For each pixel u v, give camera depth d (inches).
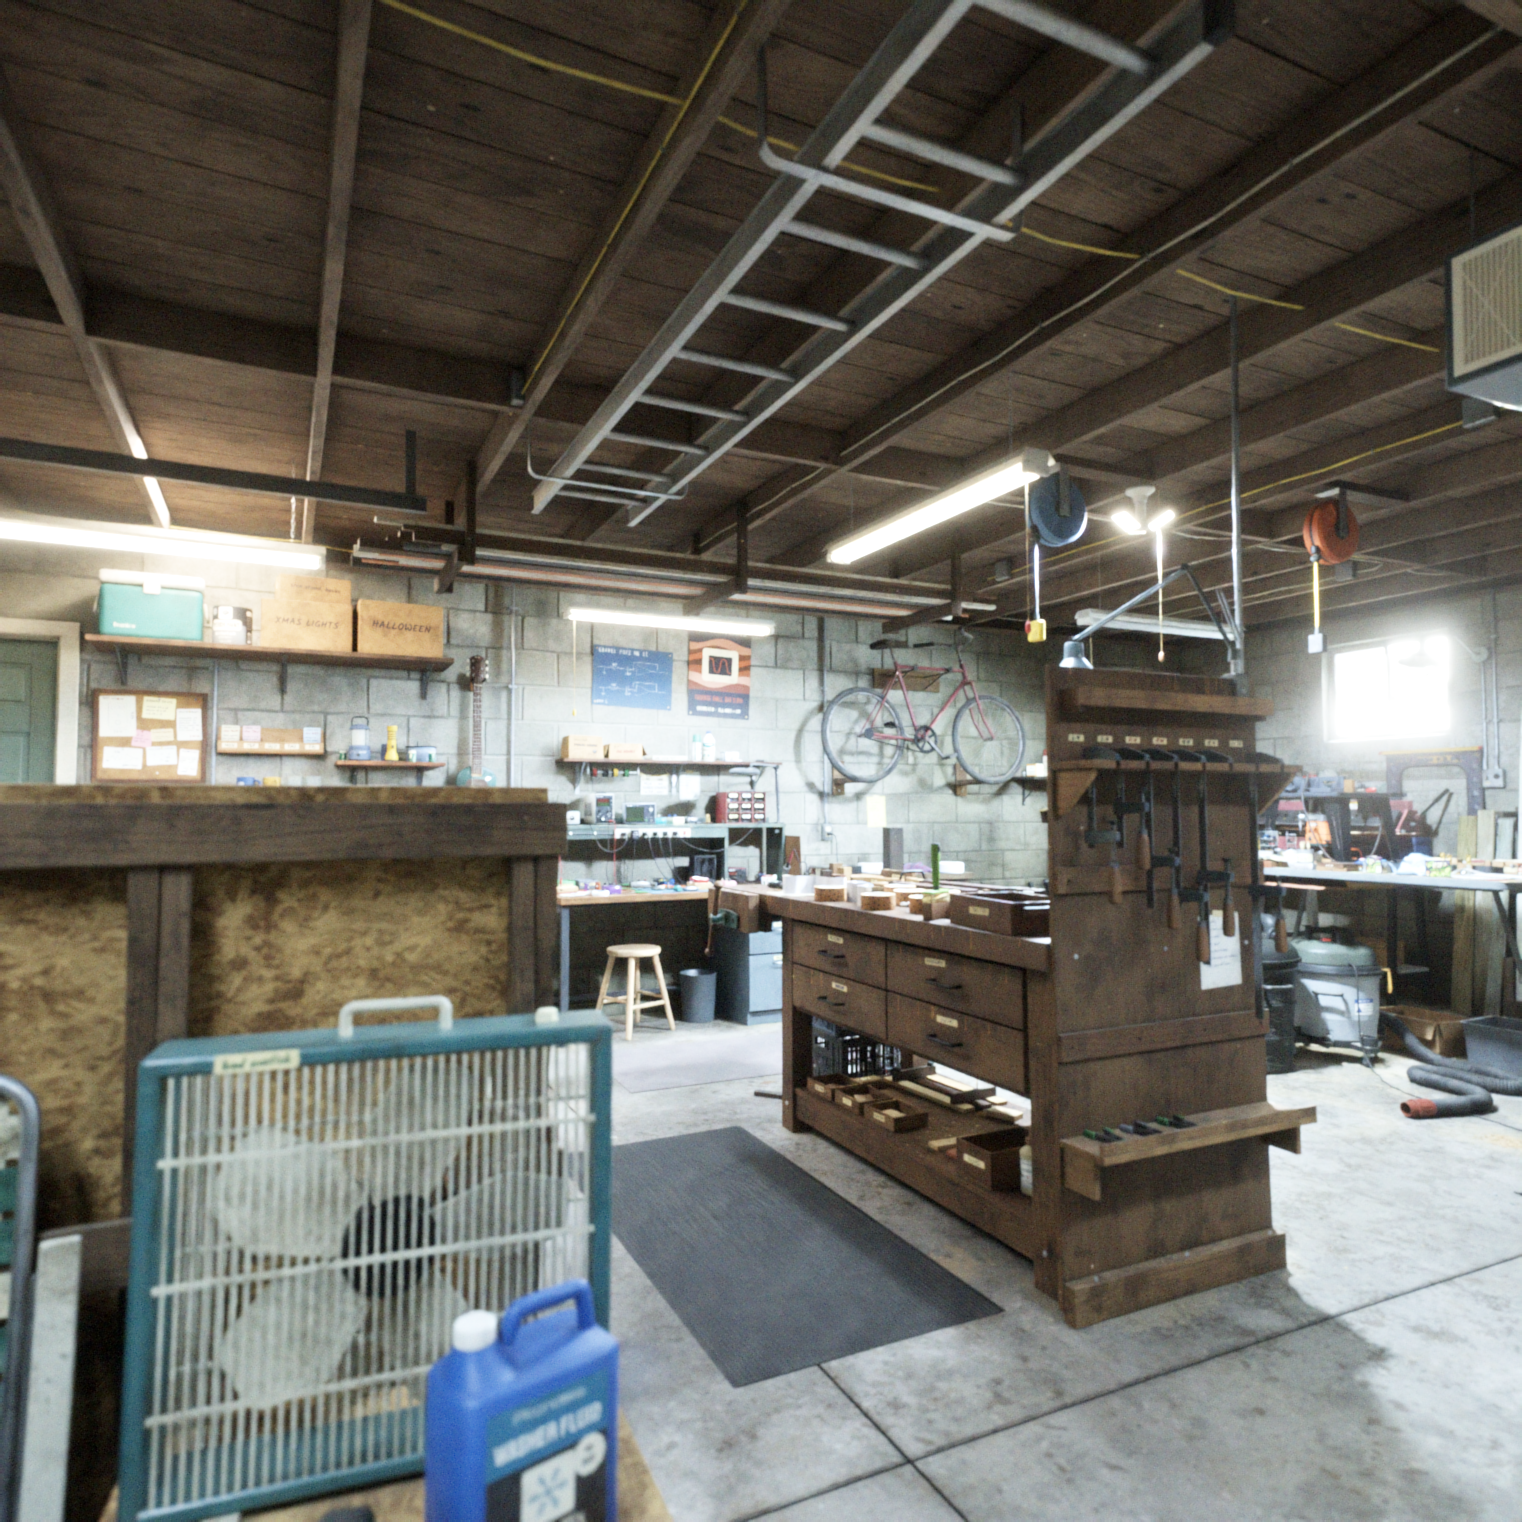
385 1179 49.08
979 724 278.51
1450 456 163.19
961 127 83.84
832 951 135.20
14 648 183.92
